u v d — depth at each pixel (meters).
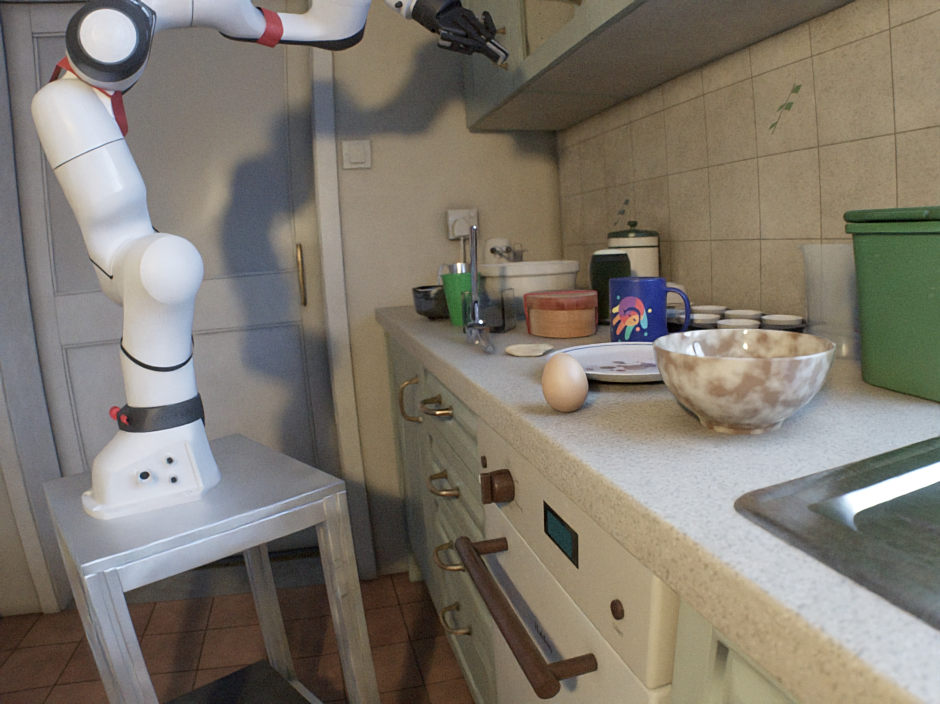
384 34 1.676
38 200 1.686
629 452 0.429
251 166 1.897
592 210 1.678
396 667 1.452
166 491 0.798
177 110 1.792
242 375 1.991
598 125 1.576
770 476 0.362
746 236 1.073
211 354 1.950
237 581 1.894
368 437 1.857
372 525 1.904
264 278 1.954
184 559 0.698
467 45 0.920
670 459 0.409
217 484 0.865
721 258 1.155
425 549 1.530
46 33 1.609
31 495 1.576
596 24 0.911
